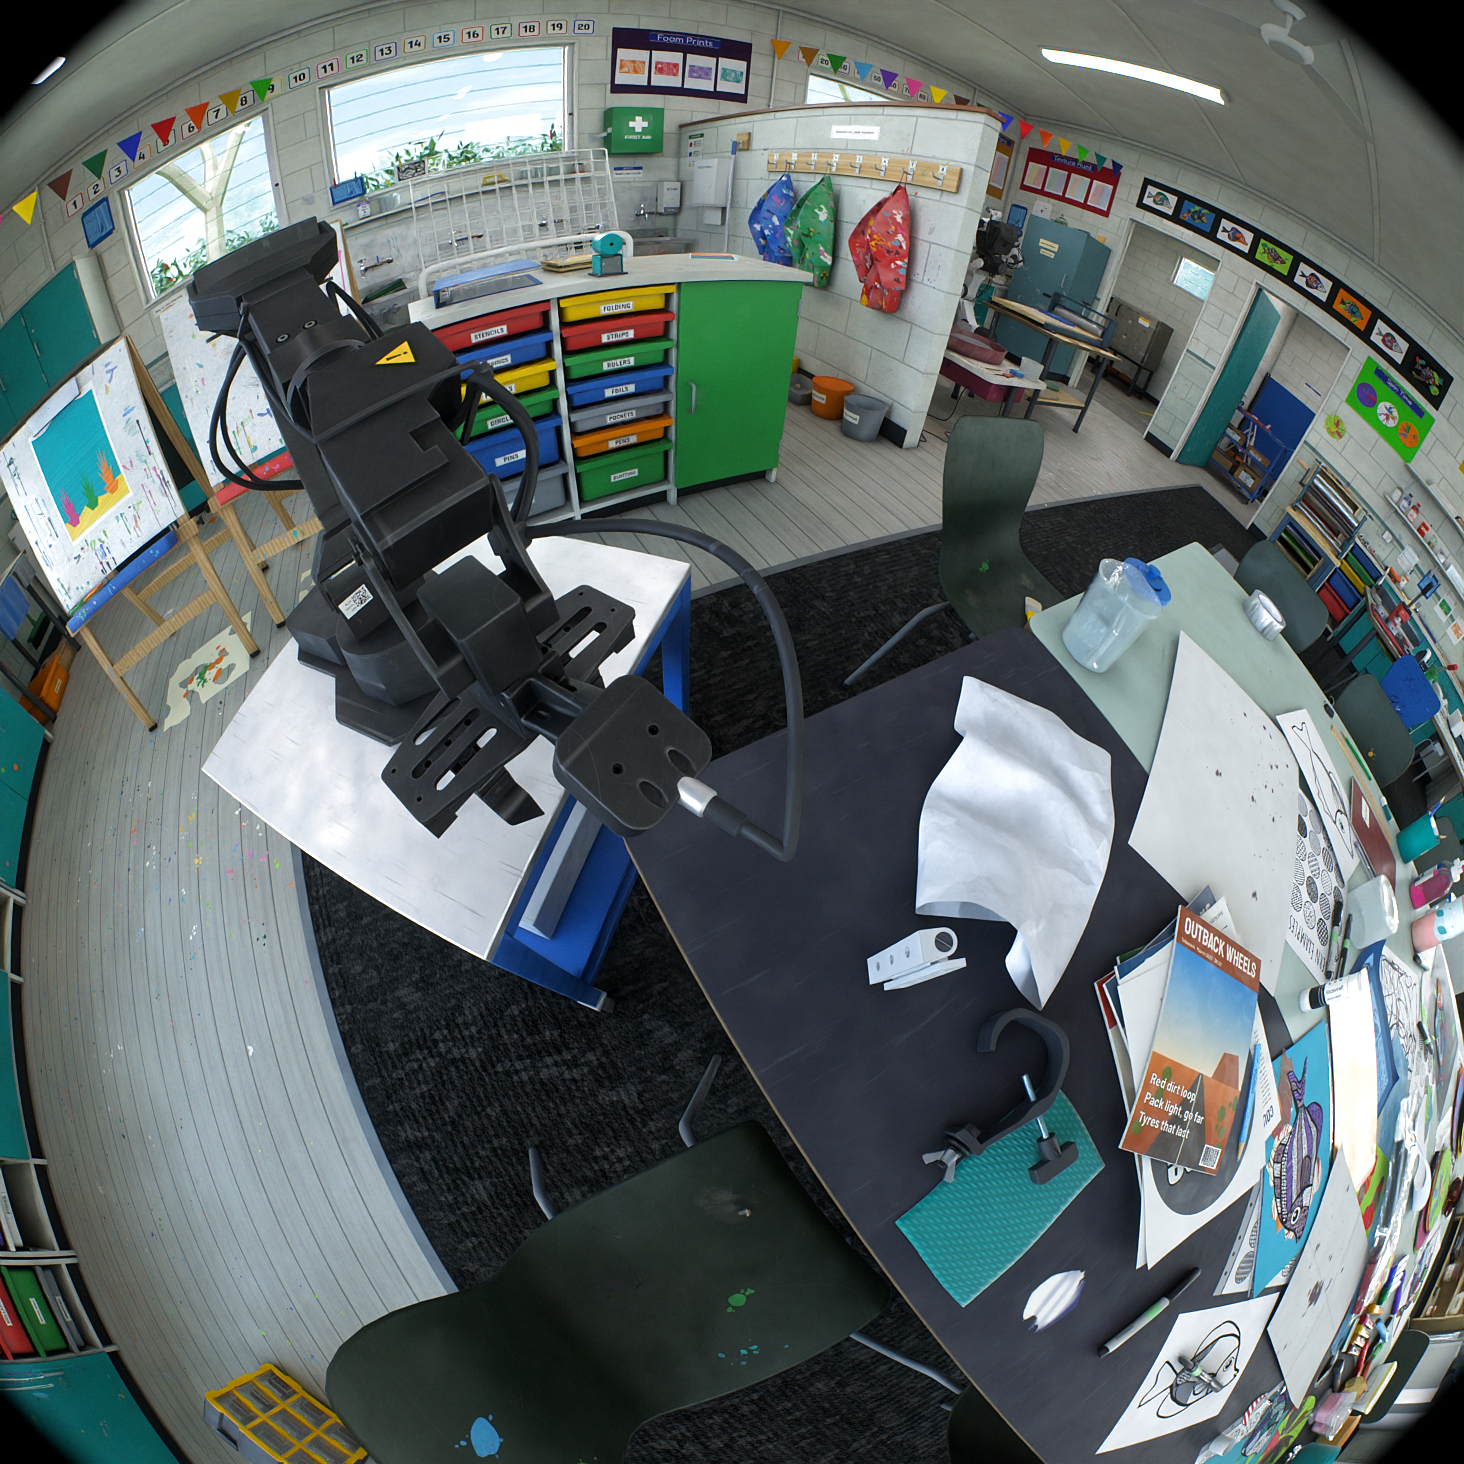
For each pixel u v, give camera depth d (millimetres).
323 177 985
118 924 773
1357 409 1114
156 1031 668
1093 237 2233
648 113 1444
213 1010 750
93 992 640
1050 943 362
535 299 864
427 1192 664
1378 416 962
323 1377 304
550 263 1007
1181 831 435
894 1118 308
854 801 438
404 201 1428
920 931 285
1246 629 672
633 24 820
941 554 956
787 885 398
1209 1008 314
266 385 158
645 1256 413
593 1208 438
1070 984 358
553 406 1247
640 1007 913
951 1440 199
